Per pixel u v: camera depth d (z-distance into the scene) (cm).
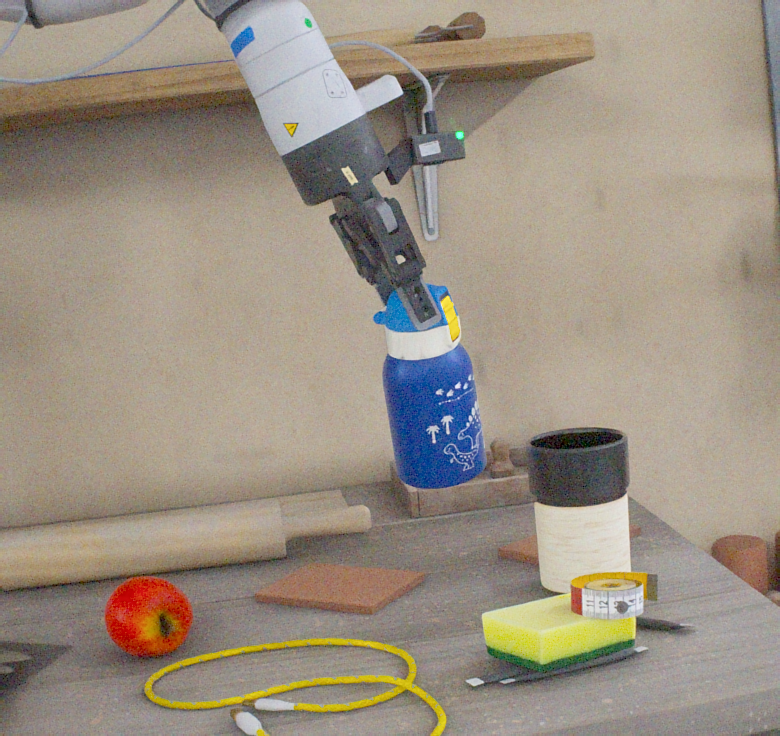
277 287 147.0
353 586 110.1
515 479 133.9
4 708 90.3
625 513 103.4
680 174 151.8
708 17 149.6
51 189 141.7
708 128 151.5
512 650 88.3
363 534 128.9
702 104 151.0
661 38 149.1
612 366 154.0
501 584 109.2
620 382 154.4
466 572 113.5
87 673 96.6
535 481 103.0
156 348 146.0
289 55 94.4
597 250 151.7
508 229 149.8
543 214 150.2
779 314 156.2
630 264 152.5
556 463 100.9
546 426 153.9
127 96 120.3
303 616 105.9
